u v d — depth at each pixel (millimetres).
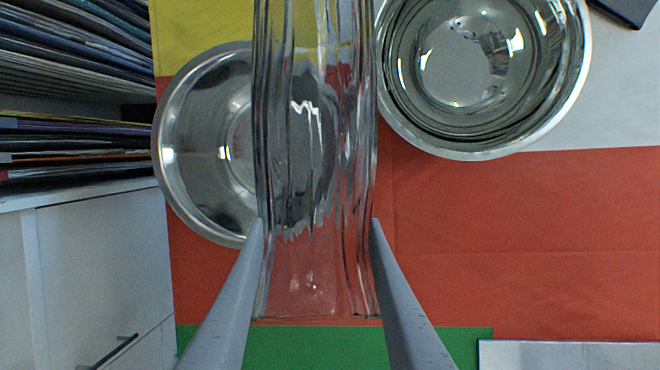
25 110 1193
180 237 654
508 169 580
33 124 749
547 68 500
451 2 541
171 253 658
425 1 530
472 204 590
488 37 561
